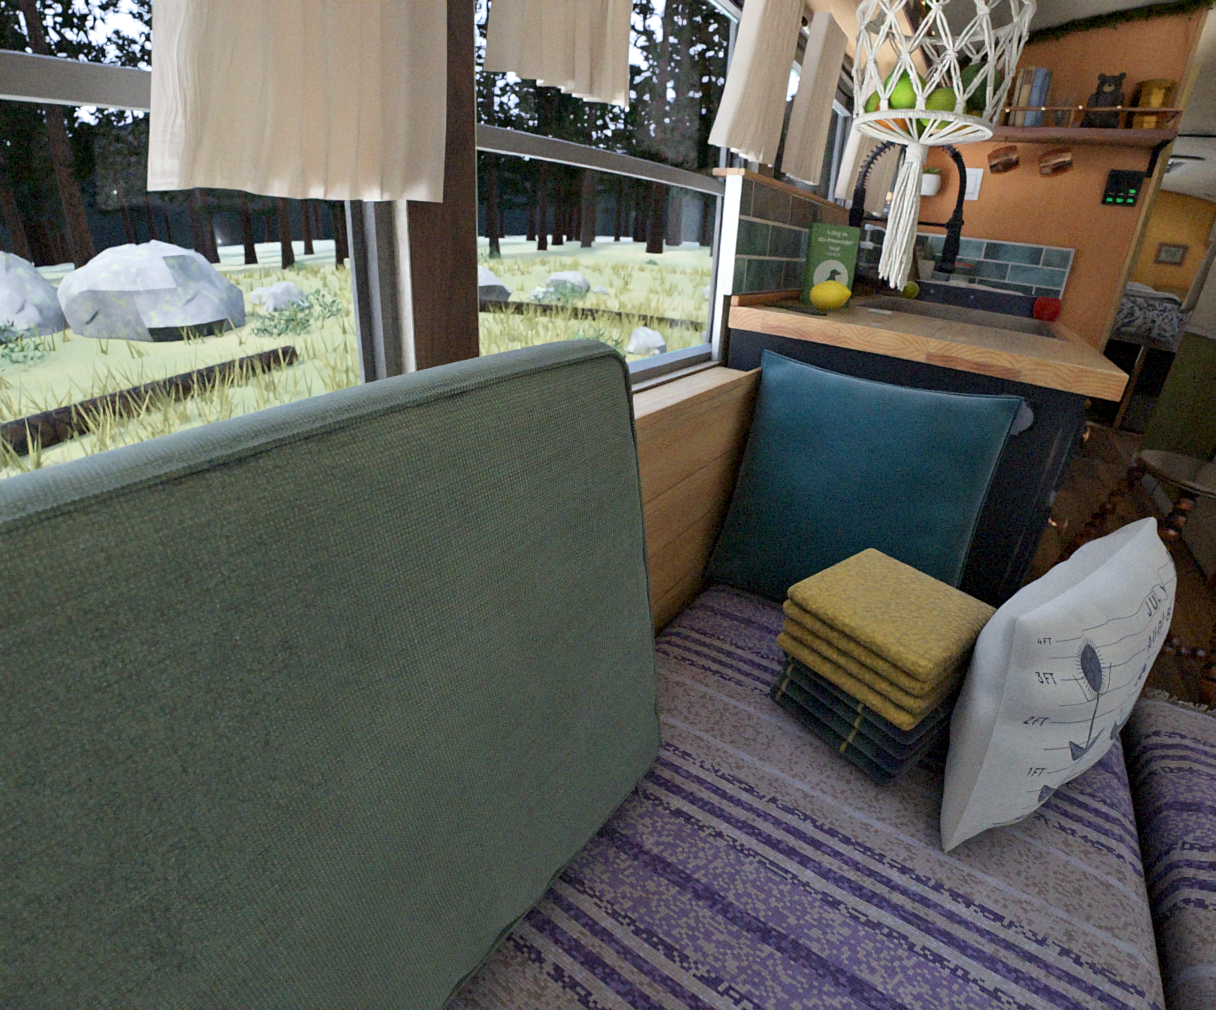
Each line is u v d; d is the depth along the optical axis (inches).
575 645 17.65
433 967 14.29
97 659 7.73
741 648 33.24
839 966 17.32
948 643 22.01
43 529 7.41
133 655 8.13
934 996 16.28
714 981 17.02
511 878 16.51
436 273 19.89
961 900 19.22
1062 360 29.41
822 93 39.58
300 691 10.71
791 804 23.43
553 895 19.76
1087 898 18.98
